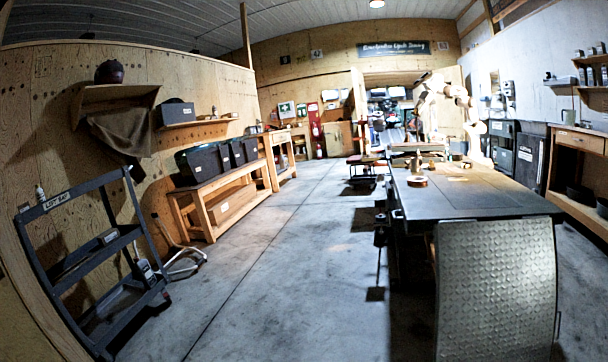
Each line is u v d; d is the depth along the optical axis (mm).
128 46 1199
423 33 4352
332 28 4725
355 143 5913
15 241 300
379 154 2426
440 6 3399
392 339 913
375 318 1048
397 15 4157
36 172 656
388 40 4630
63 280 565
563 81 1335
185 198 2225
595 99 1008
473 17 3106
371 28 4564
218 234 2127
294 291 1319
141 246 1631
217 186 2134
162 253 1872
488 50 2884
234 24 3751
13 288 259
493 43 2630
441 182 1099
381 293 1208
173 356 868
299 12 3818
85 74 882
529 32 1624
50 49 470
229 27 3828
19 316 255
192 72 2137
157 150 1813
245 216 2634
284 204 2847
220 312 1185
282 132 3562
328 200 2770
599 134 820
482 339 602
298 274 1475
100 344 684
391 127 8689
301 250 1759
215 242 2070
